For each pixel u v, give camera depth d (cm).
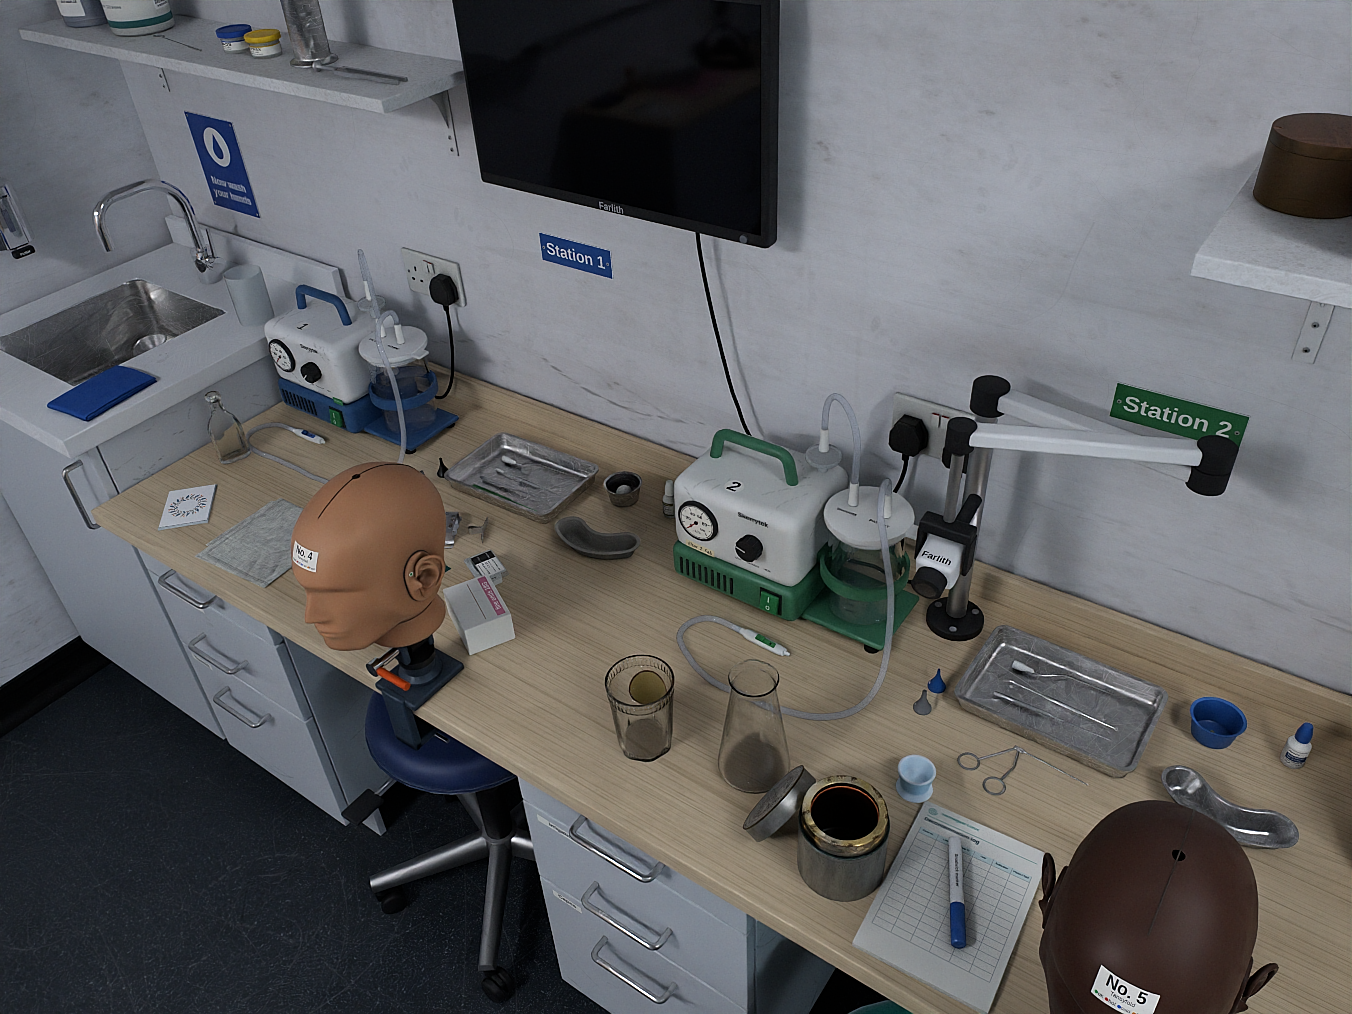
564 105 145.5
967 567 125.0
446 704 143.0
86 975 195.5
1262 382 117.6
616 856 141.4
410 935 198.5
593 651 149.5
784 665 145.4
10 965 197.9
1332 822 121.6
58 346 216.4
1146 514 134.8
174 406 190.3
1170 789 123.3
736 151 133.0
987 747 132.6
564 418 189.5
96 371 224.1
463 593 153.2
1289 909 113.4
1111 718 135.0
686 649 148.8
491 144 157.7
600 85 140.0
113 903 207.2
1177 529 133.3
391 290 205.6
